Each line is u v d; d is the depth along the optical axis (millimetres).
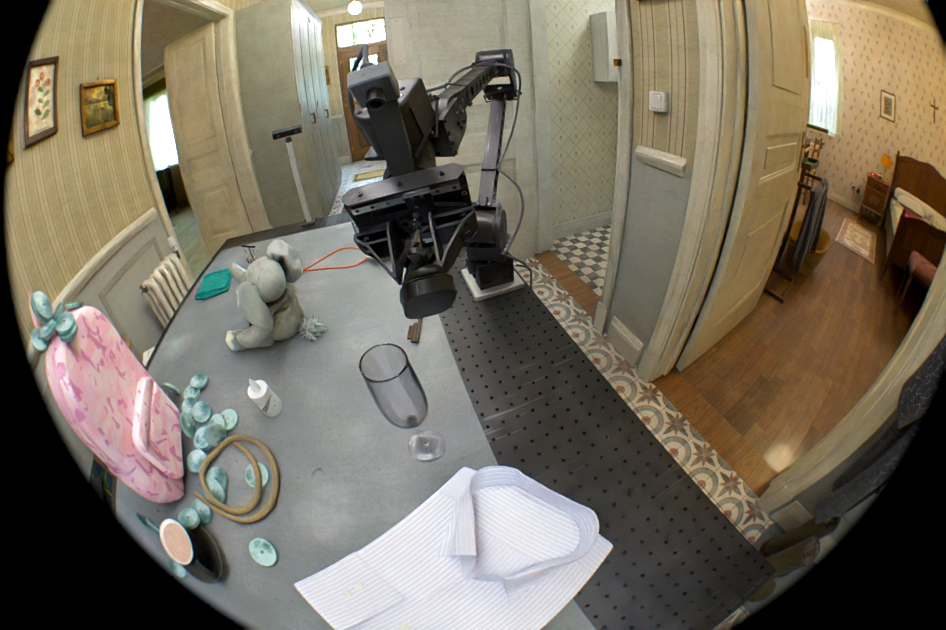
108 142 546
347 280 764
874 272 1026
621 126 1078
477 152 1765
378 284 745
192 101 1787
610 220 2526
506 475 288
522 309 635
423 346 550
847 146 2002
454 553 180
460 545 189
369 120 254
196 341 483
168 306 796
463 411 413
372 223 280
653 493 236
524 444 352
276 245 547
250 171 2312
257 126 2319
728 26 555
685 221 851
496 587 139
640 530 189
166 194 3523
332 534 193
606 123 2186
